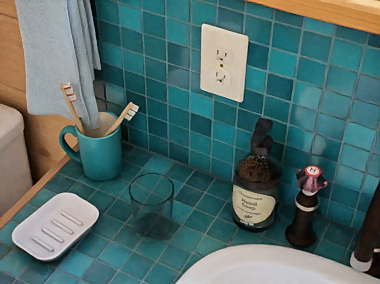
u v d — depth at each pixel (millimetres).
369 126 876
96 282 929
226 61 915
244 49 890
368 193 947
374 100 845
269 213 971
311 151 953
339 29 807
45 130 1274
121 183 1078
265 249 961
